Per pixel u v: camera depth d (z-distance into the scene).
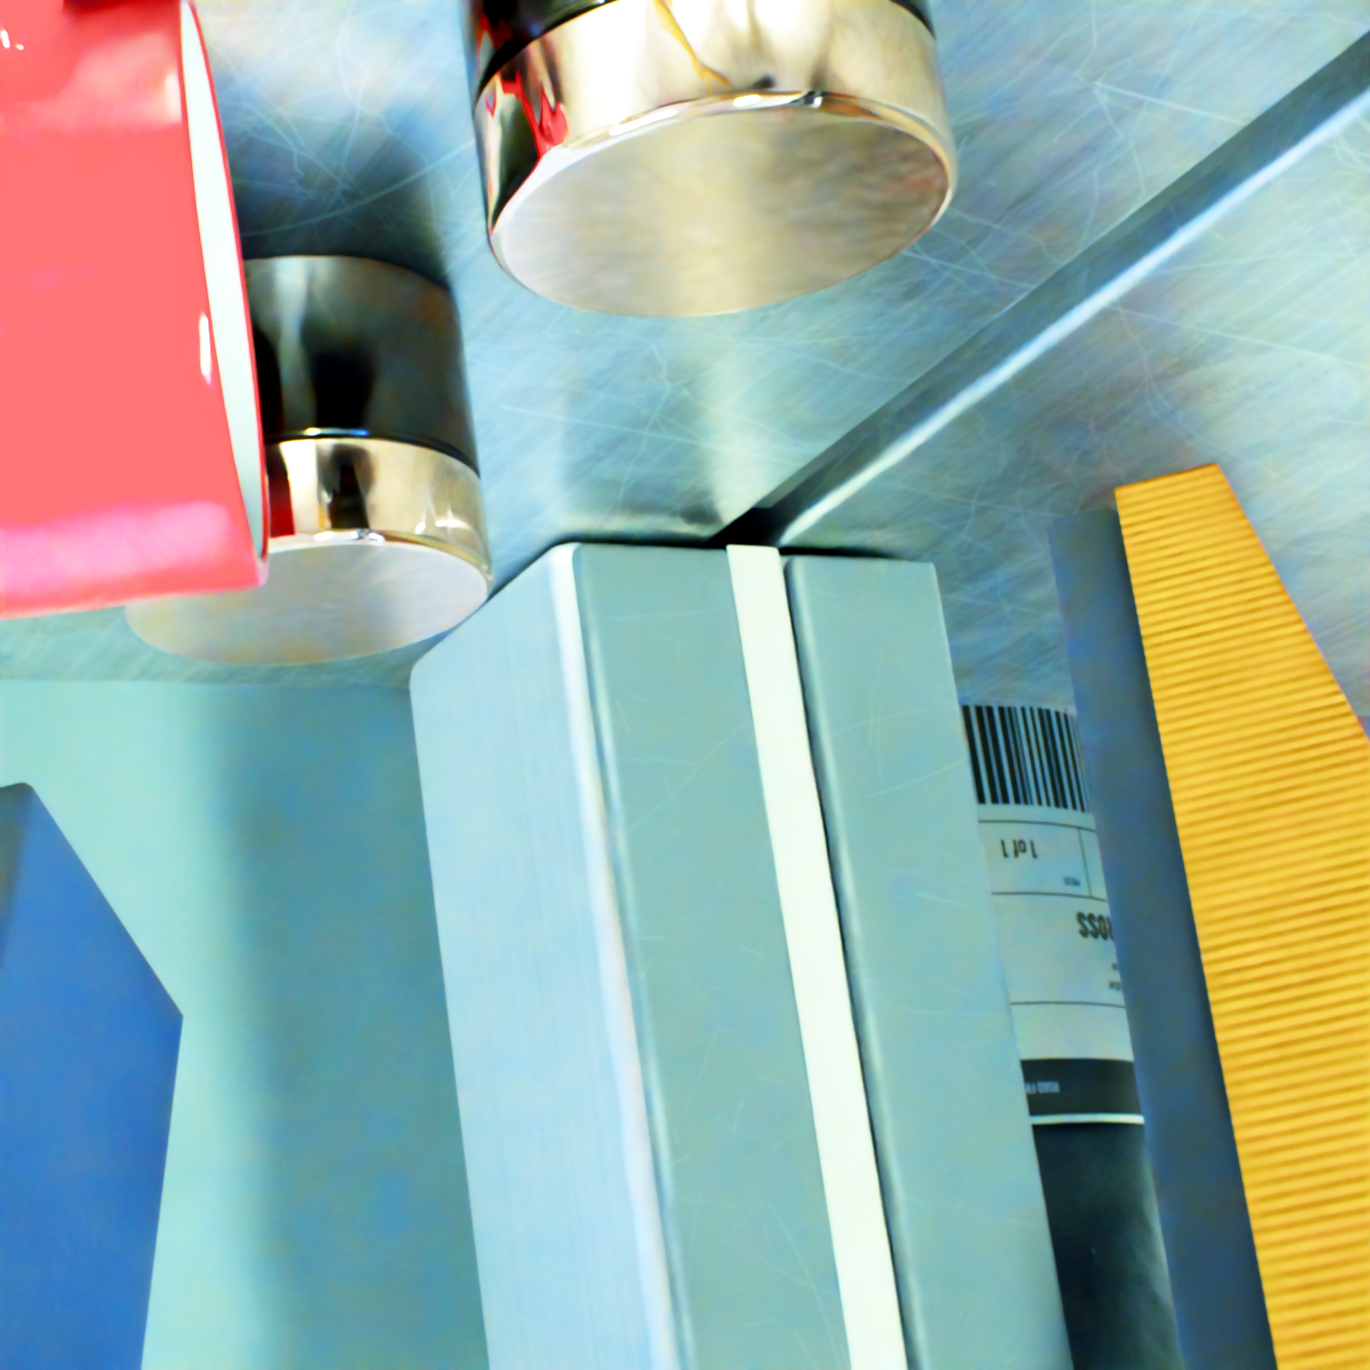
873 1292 0.609
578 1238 0.618
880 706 0.651
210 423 0.380
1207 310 0.573
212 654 0.527
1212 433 0.634
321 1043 0.937
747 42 0.370
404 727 0.986
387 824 0.972
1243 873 0.072
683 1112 0.598
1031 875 0.849
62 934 0.089
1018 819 0.854
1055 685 0.788
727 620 0.641
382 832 0.970
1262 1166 0.066
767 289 0.418
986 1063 0.634
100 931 0.092
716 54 0.370
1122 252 0.558
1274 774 0.074
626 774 0.617
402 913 0.964
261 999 0.933
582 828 0.622
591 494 0.619
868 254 0.412
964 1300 0.613
